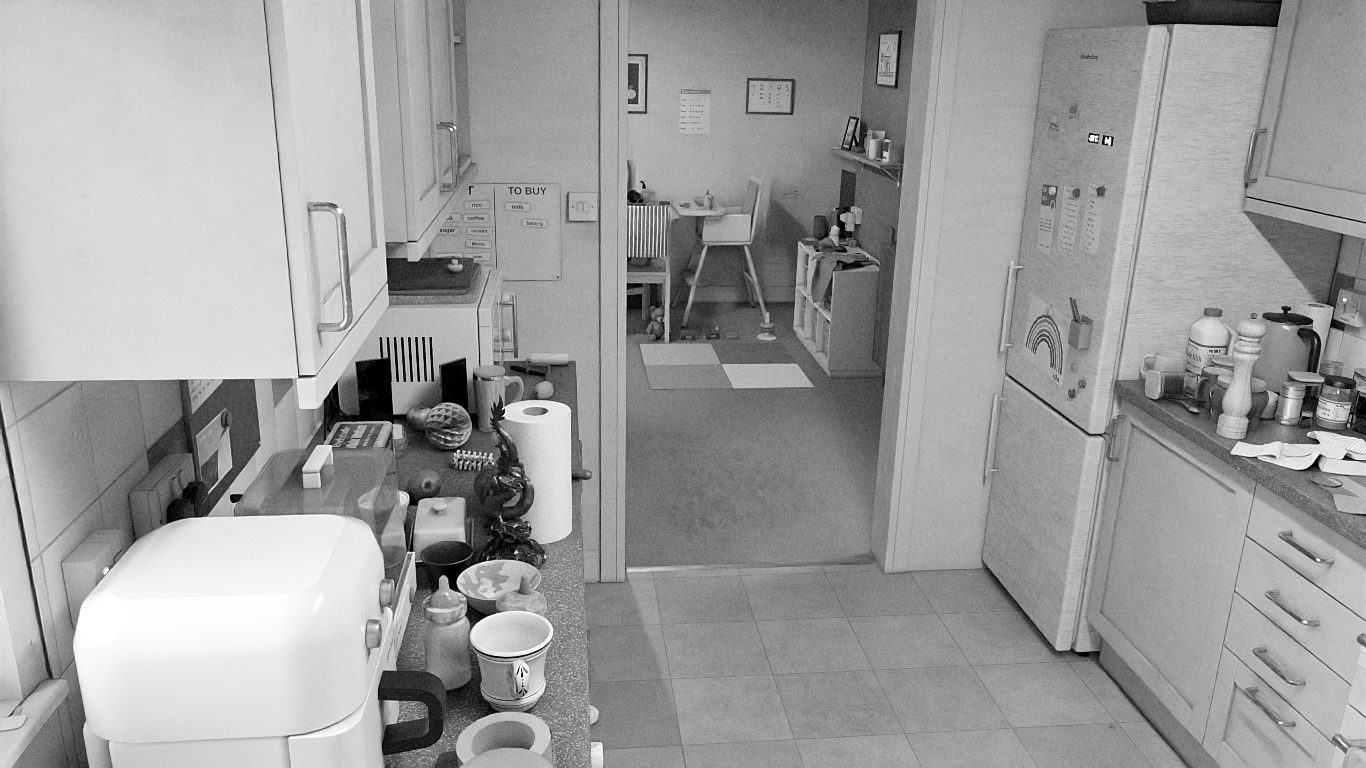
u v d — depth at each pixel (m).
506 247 3.199
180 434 1.544
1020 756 2.743
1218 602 2.485
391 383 2.417
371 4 1.716
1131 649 2.874
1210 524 2.526
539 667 1.371
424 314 2.376
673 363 6.092
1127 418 2.880
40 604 1.130
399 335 2.385
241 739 1.057
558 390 2.686
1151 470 2.779
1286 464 2.301
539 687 1.386
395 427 2.287
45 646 1.153
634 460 4.653
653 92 7.128
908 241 3.393
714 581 3.609
